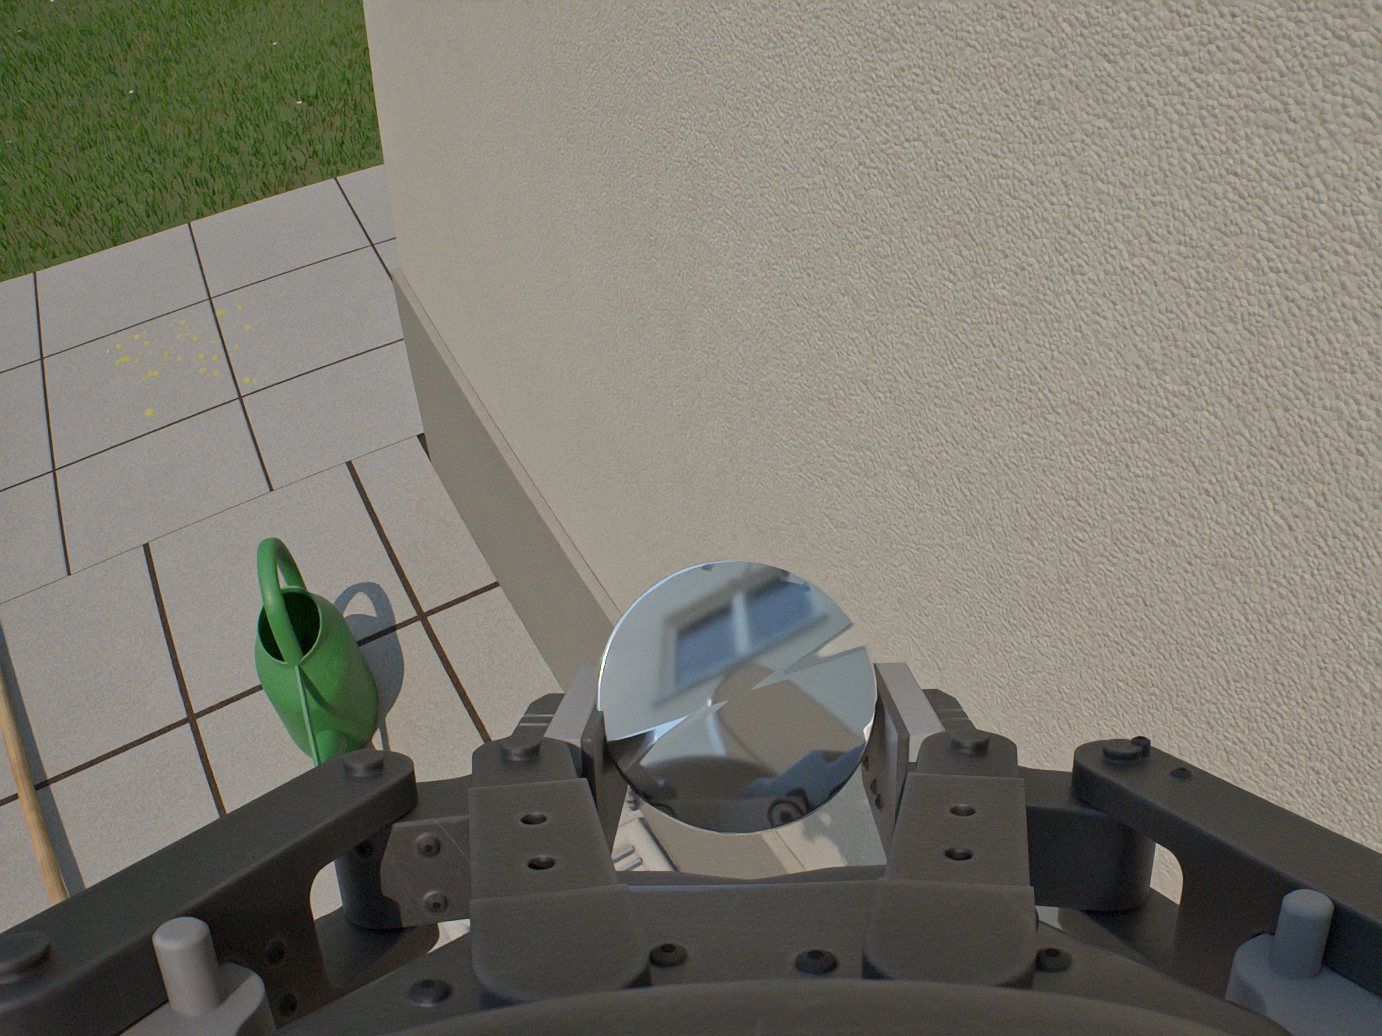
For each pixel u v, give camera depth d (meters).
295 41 2.816
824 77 0.406
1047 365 0.372
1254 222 0.273
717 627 0.138
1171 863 0.428
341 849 0.093
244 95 2.508
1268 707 0.345
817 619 0.141
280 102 2.512
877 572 0.542
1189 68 0.267
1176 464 0.339
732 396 0.602
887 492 0.501
